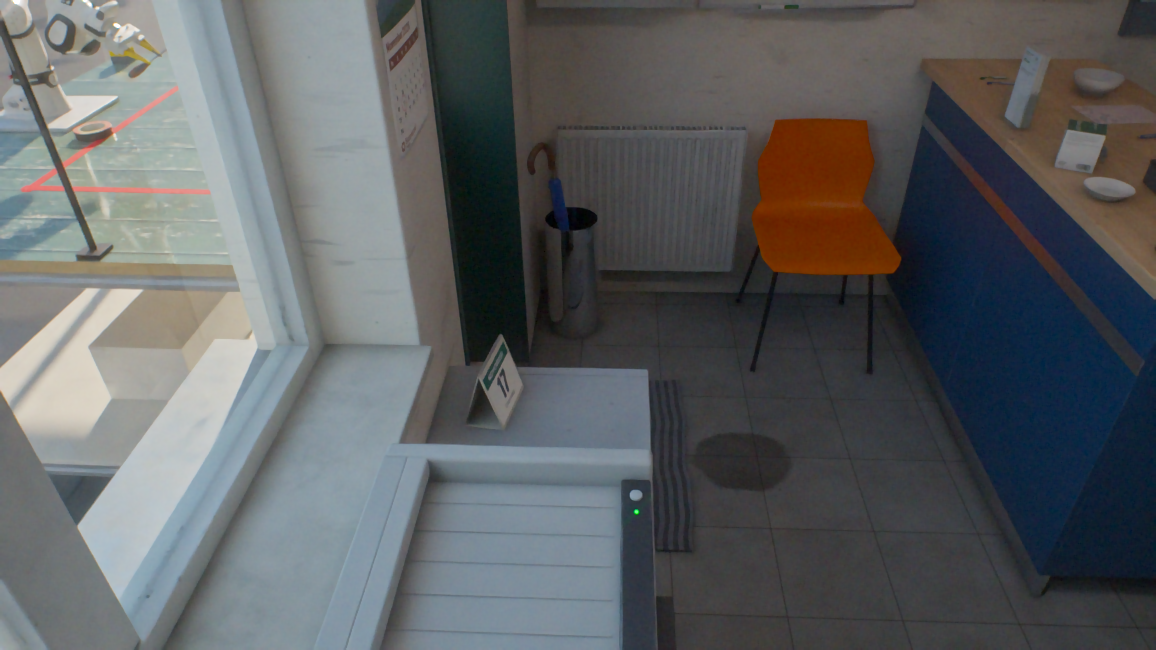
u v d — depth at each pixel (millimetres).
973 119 2367
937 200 2752
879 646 2003
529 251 2985
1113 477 1843
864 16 2724
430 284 1427
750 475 2501
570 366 2980
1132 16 2645
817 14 2728
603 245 3179
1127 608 2081
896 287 3148
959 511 2366
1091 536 1960
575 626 884
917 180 2941
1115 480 1848
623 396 1498
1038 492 2061
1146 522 1923
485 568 951
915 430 2661
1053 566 2030
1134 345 1685
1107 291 1782
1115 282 1754
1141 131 2190
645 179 3003
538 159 3085
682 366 2969
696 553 2253
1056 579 2160
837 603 2109
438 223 1482
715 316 3241
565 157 2968
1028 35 2732
